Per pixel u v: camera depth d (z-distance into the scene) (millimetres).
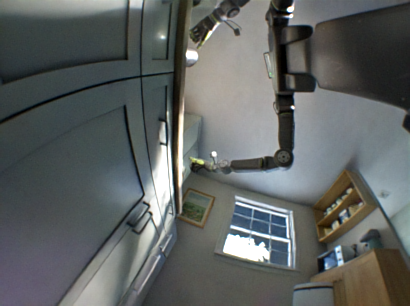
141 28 234
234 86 1526
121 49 218
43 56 96
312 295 547
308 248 1391
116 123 276
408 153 890
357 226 1015
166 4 262
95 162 244
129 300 466
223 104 1682
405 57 84
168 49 350
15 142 87
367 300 303
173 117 517
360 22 136
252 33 1159
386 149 1071
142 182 426
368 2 473
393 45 96
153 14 239
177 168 655
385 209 1395
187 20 332
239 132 1801
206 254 1362
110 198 305
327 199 1670
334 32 211
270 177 1987
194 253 1358
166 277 1086
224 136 1904
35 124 112
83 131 202
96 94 201
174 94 467
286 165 535
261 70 1335
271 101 1467
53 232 150
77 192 208
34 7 53
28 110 99
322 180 1695
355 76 210
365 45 152
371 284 353
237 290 1026
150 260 669
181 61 399
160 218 644
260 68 1327
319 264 1059
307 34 321
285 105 634
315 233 1575
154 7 230
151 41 277
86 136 211
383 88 150
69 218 189
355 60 193
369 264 460
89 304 204
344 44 202
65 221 179
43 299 89
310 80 397
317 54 298
